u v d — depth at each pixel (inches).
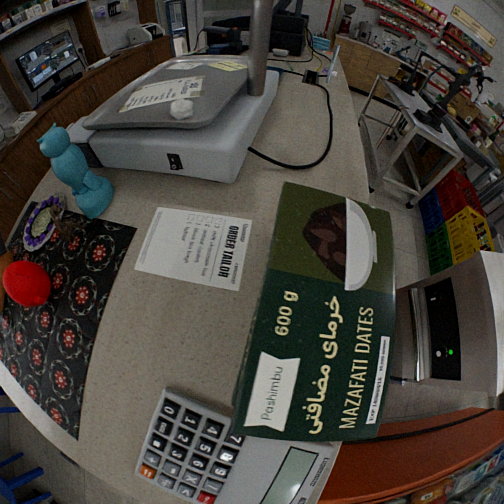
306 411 3.85
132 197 9.95
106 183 9.20
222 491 4.46
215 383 6.95
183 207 9.82
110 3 19.06
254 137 11.36
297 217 5.78
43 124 23.50
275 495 4.29
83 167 7.32
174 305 8.01
